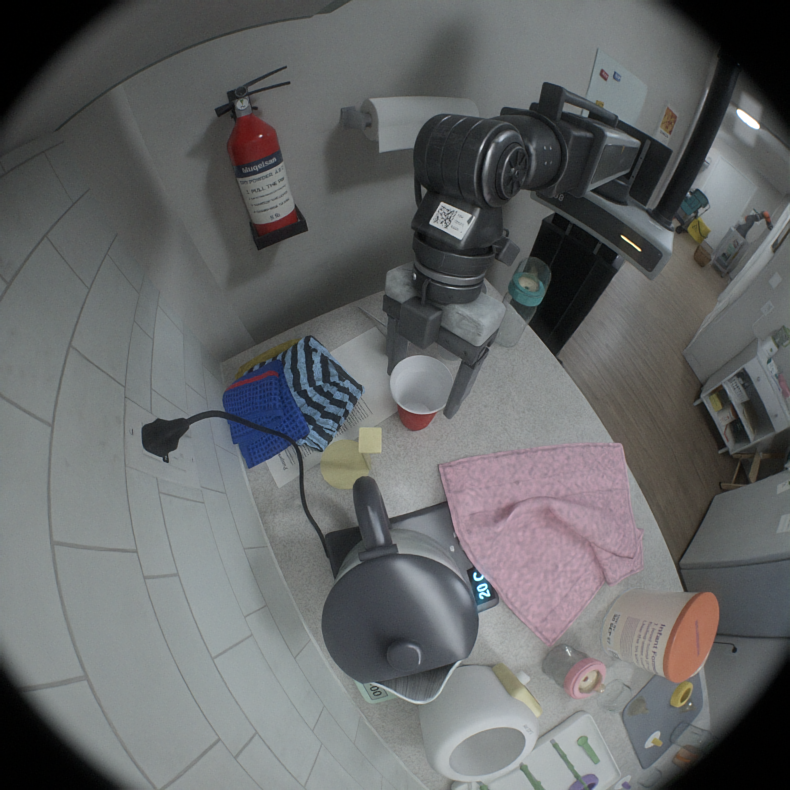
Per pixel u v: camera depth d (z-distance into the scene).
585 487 0.369
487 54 0.358
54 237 0.094
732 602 0.429
